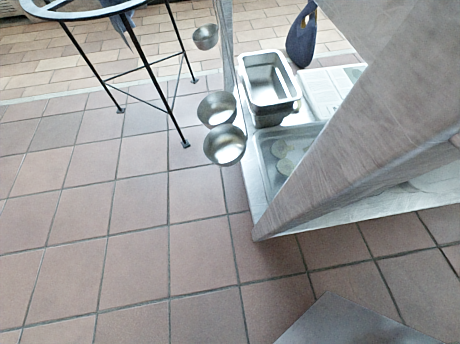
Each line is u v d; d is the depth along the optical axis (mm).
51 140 917
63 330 564
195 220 703
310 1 867
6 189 800
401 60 55
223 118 445
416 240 634
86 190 780
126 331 556
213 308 572
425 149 54
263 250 642
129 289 606
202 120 430
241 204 721
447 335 519
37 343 552
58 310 588
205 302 580
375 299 564
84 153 870
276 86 647
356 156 79
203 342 536
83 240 688
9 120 996
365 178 78
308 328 450
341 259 618
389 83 59
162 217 712
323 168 107
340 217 490
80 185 793
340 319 402
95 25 1439
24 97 1078
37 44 1347
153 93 1043
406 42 52
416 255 613
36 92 1094
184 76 1101
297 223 220
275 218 245
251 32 1290
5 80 1162
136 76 1121
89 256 659
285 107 542
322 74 710
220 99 440
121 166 828
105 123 953
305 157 128
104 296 600
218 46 1235
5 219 737
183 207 727
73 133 931
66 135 927
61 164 847
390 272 594
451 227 648
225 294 587
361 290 576
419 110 52
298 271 608
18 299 607
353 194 102
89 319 574
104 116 977
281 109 559
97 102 1030
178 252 651
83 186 793
